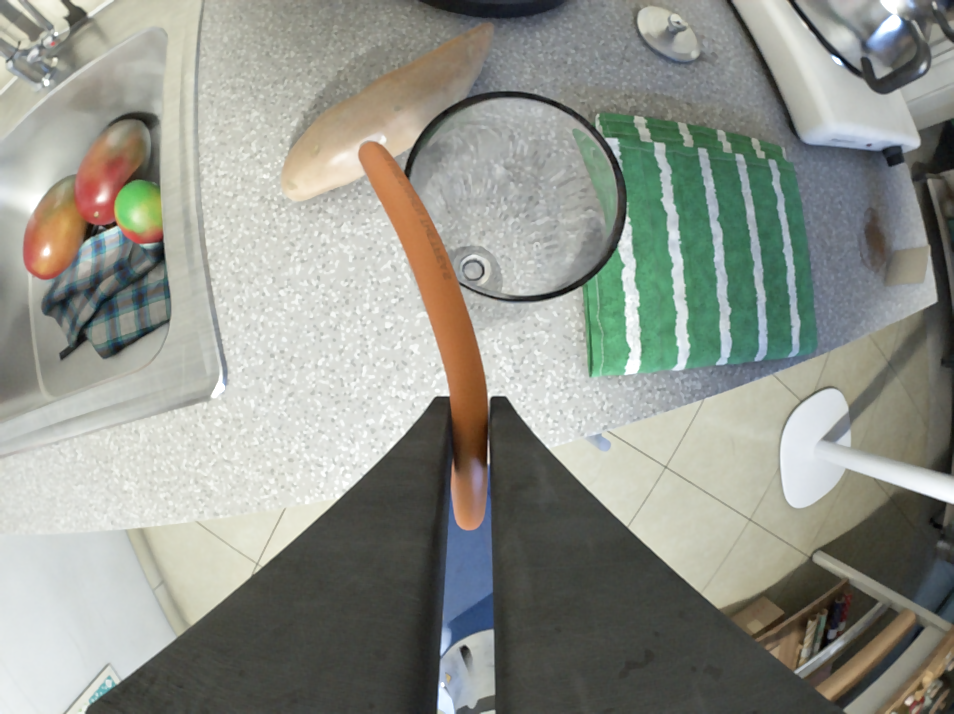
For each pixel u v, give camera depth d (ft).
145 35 0.925
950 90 1.957
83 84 0.952
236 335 0.989
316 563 0.170
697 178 1.004
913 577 4.884
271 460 1.008
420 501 0.213
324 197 0.992
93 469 0.963
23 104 0.844
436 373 1.029
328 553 0.176
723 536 4.297
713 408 4.206
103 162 1.141
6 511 0.922
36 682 1.325
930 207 4.514
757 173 1.019
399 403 1.026
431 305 0.274
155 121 1.428
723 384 1.087
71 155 1.285
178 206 0.952
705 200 1.008
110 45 0.883
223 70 0.947
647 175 0.993
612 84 1.031
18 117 0.846
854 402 4.404
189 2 0.905
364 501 0.211
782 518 4.367
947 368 4.665
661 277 1.006
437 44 0.992
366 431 1.023
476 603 1.600
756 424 4.263
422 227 0.275
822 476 4.335
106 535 3.196
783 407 4.288
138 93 1.200
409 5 0.979
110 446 0.967
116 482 0.972
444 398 0.317
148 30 0.906
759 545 4.355
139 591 3.365
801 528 4.410
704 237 1.012
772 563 4.394
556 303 1.043
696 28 1.043
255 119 0.965
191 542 3.857
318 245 0.996
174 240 0.956
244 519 3.896
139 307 1.442
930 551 4.914
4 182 1.077
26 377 1.344
